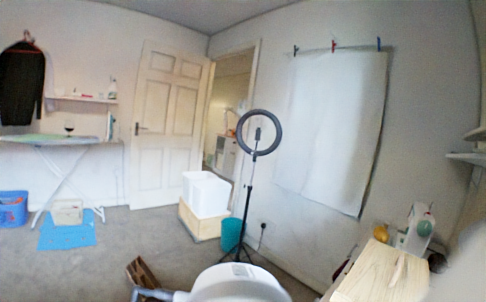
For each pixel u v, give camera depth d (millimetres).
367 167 999
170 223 1944
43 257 870
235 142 3740
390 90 913
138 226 1741
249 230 1813
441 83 669
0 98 796
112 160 1926
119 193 2047
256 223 1744
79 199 1580
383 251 416
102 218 1682
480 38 388
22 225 1026
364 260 382
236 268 134
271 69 1606
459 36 517
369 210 1018
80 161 1665
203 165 4793
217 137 4266
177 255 1464
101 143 1802
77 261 1016
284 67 1501
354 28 1032
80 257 1068
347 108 1081
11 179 1093
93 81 1590
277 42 1544
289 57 1454
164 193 2295
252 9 1611
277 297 86
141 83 1807
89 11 1304
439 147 710
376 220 978
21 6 732
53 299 618
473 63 489
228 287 89
